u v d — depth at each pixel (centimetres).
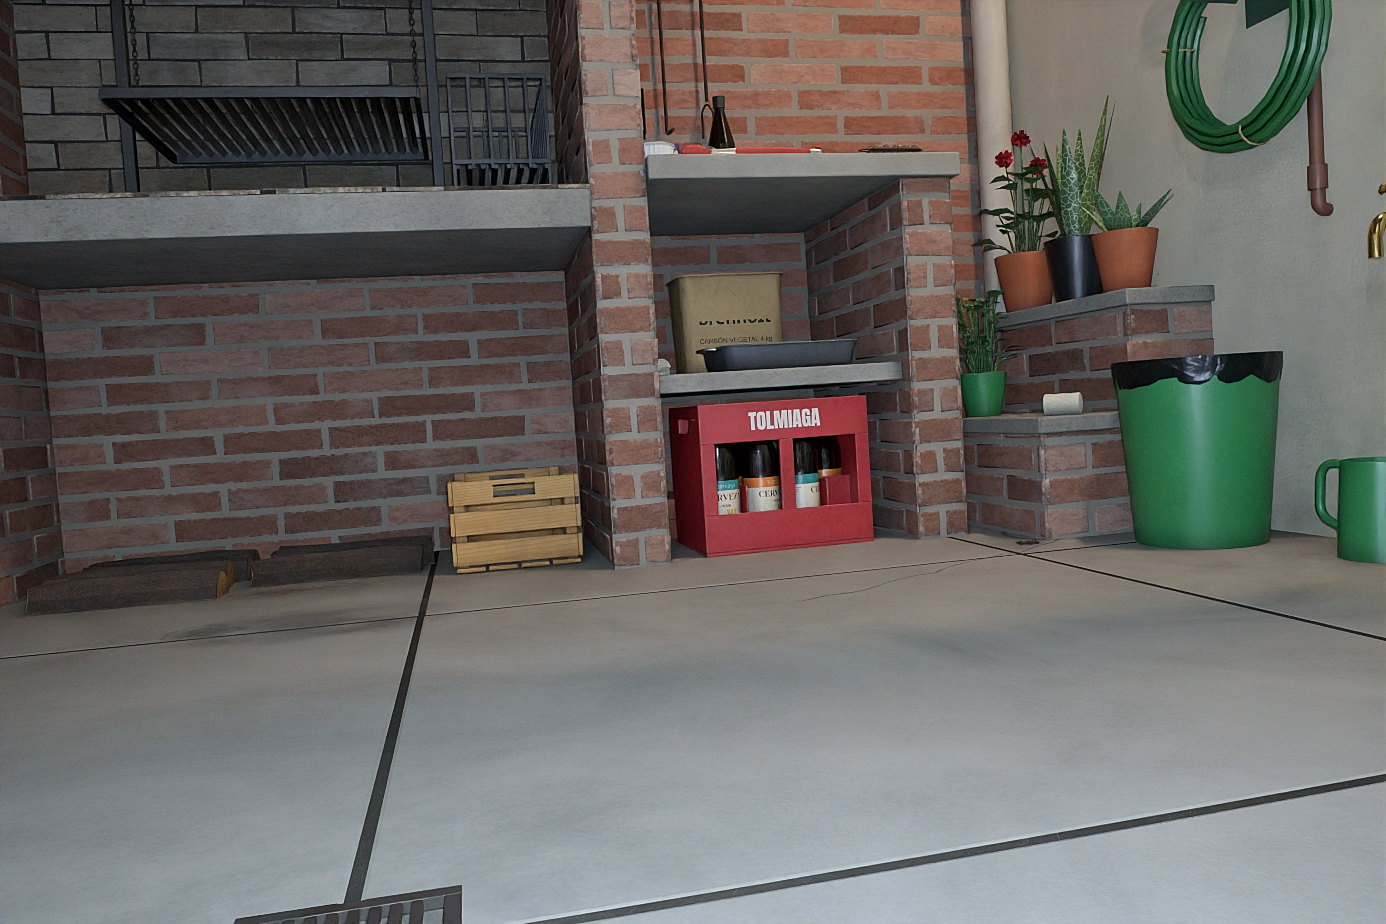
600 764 93.4
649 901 66.6
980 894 64.4
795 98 282.4
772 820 78.2
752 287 257.1
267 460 251.9
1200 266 221.1
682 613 160.6
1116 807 76.3
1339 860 65.5
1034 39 276.4
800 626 145.7
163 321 245.6
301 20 249.4
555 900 67.4
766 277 257.7
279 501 252.7
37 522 229.7
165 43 242.8
